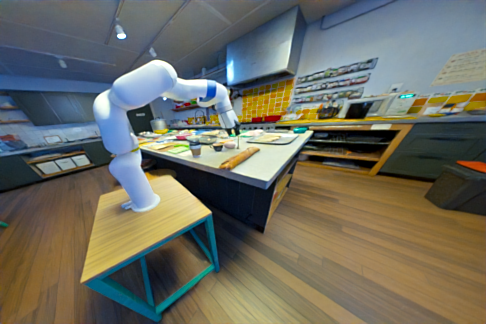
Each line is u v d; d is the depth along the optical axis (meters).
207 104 0.550
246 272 0.746
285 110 2.237
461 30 1.152
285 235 0.938
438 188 1.045
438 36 1.225
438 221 0.920
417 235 0.844
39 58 1.830
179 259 0.853
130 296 0.418
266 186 0.388
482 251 0.726
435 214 0.975
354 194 1.275
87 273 0.307
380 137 1.491
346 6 1.465
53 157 2.475
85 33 1.449
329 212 1.095
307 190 1.411
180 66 2.628
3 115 2.291
